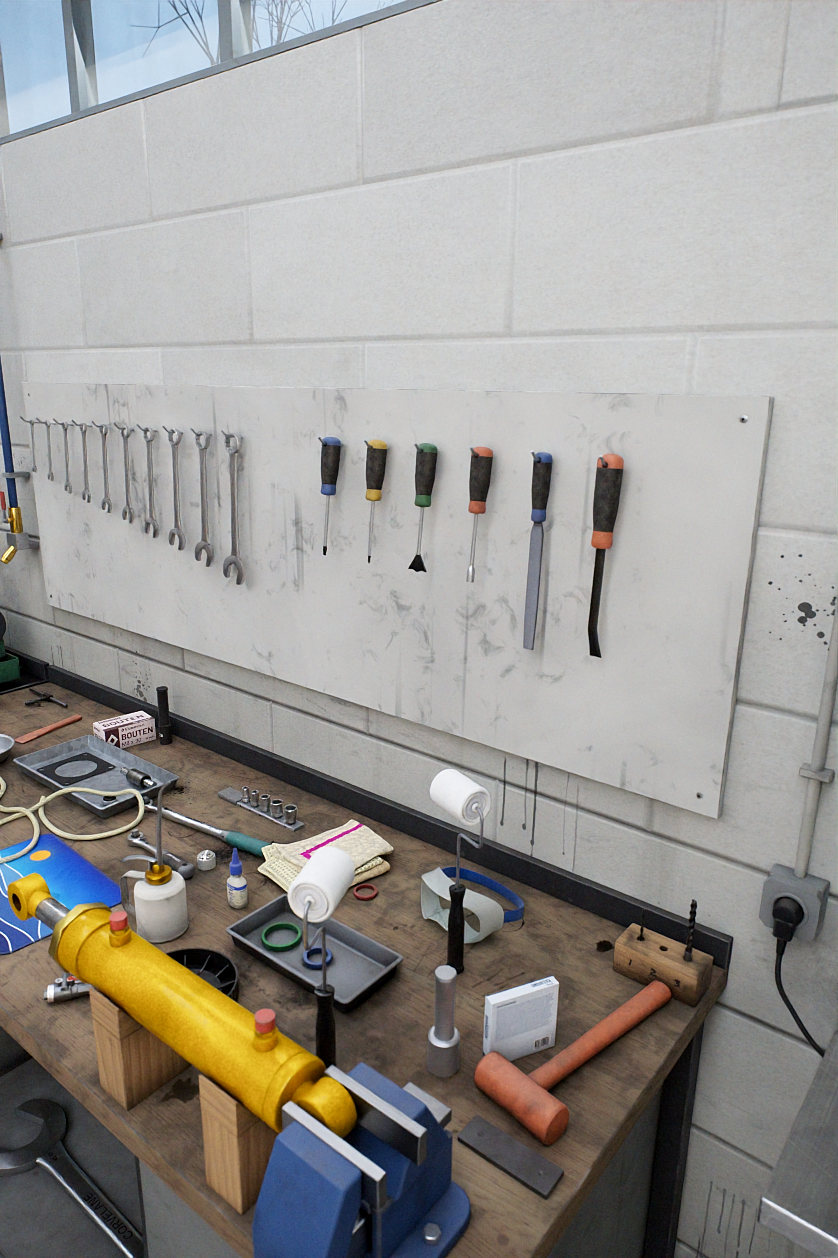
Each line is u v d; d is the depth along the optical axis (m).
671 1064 1.132
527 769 1.456
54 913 1.119
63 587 2.285
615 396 1.195
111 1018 0.985
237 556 1.741
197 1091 1.042
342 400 1.517
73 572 2.235
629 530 1.224
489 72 1.233
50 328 2.097
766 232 1.049
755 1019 1.288
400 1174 0.816
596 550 1.217
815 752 1.122
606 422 1.211
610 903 1.381
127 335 1.907
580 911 1.414
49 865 1.521
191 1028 0.908
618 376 1.207
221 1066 0.872
